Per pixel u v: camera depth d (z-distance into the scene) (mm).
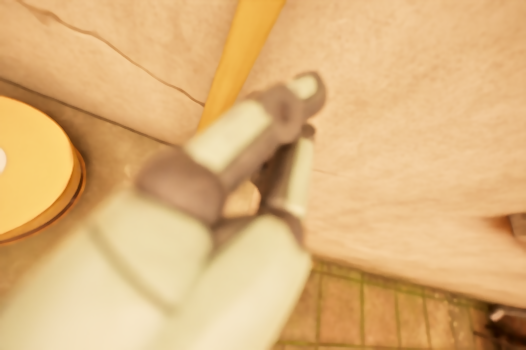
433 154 220
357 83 161
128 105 237
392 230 490
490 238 420
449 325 1868
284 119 59
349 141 225
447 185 270
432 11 113
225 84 145
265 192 63
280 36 139
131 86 208
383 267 1131
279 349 1105
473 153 208
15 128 190
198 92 199
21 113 194
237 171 50
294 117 62
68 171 198
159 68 182
